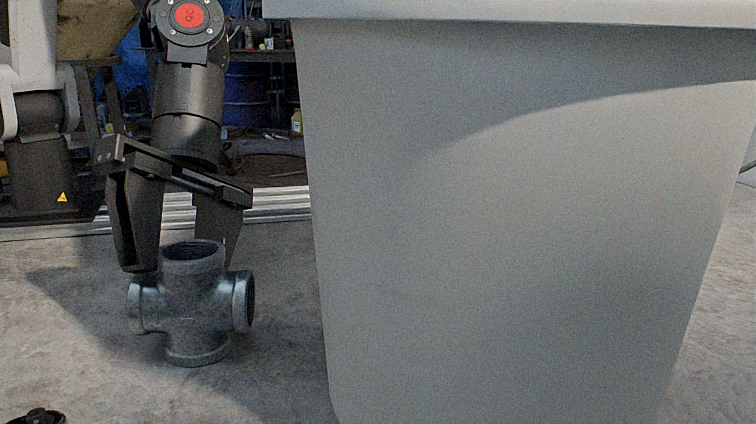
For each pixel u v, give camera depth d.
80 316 0.522
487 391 0.283
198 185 0.488
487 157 0.239
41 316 0.520
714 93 0.236
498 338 0.271
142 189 0.429
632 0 0.196
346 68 0.262
